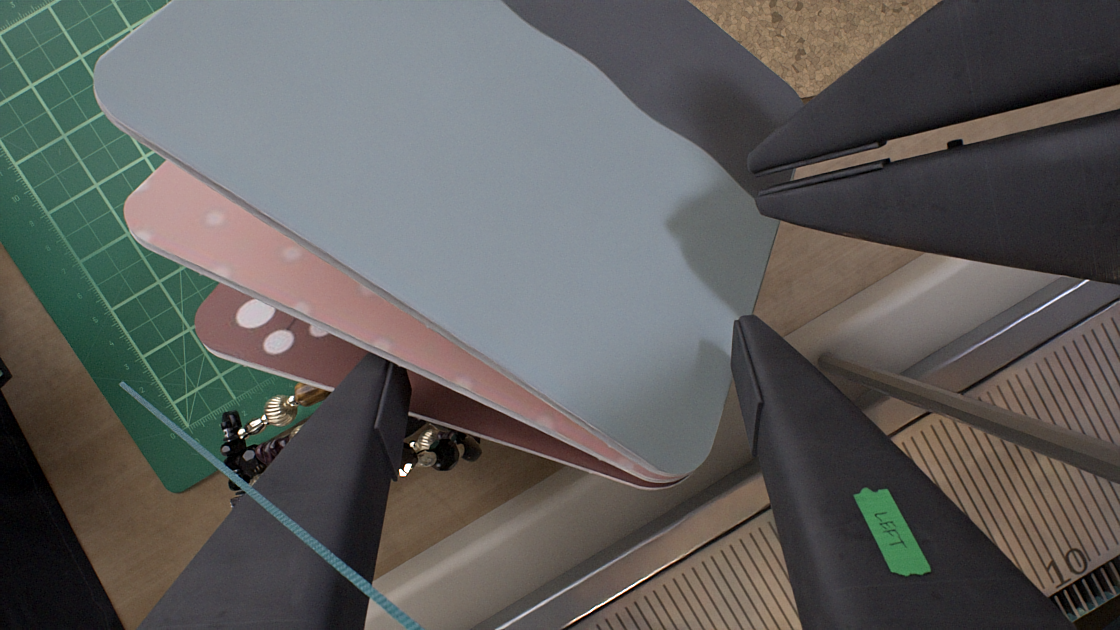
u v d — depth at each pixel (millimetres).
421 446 356
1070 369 331
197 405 363
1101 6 143
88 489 366
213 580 140
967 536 134
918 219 167
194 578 141
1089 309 319
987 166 158
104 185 352
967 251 164
